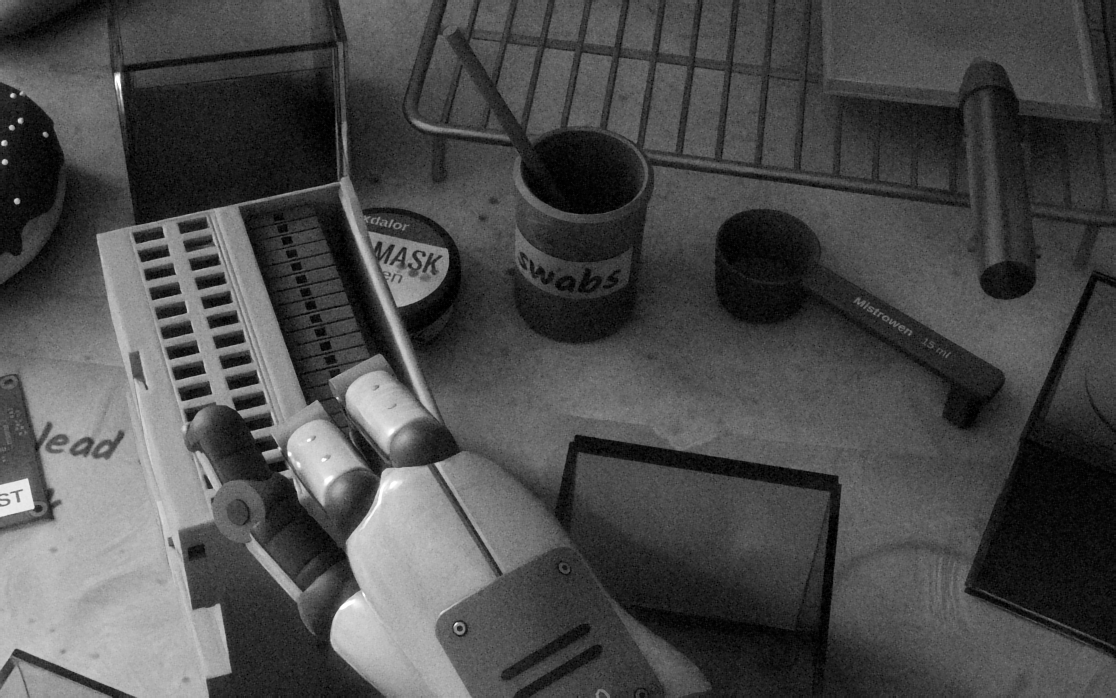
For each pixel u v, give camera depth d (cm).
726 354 65.6
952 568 59.9
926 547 60.4
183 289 52.4
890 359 65.9
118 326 52.9
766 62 70.5
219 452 41.7
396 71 74.4
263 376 50.5
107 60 73.9
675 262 68.3
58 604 57.0
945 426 64.0
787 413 64.0
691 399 64.1
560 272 62.8
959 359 62.9
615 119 73.2
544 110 73.3
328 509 40.0
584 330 65.0
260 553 41.4
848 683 56.9
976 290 68.3
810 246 66.5
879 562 59.9
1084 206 71.6
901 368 65.6
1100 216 66.2
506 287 67.0
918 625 58.4
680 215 69.9
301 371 51.2
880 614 58.6
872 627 58.3
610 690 38.1
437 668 38.7
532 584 38.6
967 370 62.6
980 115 63.0
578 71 75.0
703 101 74.2
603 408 63.7
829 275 65.1
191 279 52.6
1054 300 68.2
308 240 54.5
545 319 64.9
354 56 74.8
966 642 58.1
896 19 72.4
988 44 71.8
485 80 59.5
